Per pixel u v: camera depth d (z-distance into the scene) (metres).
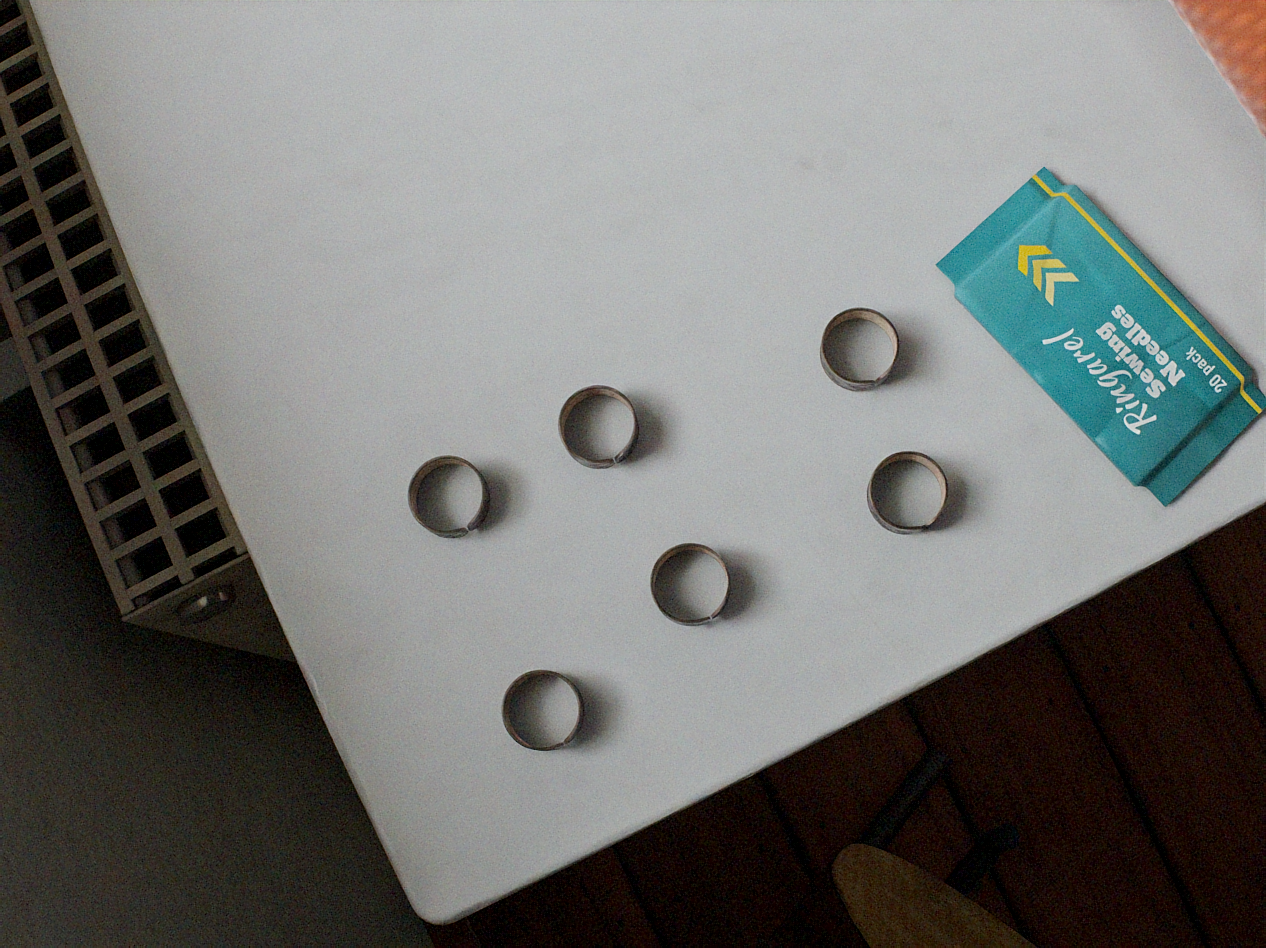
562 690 0.410
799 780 1.144
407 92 0.436
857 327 0.423
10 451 0.662
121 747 0.632
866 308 0.414
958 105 0.432
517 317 0.425
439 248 0.428
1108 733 1.145
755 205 0.428
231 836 0.714
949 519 0.414
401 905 0.959
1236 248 0.424
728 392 0.421
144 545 0.591
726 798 1.143
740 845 1.137
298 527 0.417
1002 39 0.435
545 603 0.413
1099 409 0.413
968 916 0.946
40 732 0.557
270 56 0.438
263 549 0.417
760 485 0.417
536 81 0.435
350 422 0.421
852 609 0.411
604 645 0.411
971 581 0.412
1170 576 1.161
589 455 0.419
